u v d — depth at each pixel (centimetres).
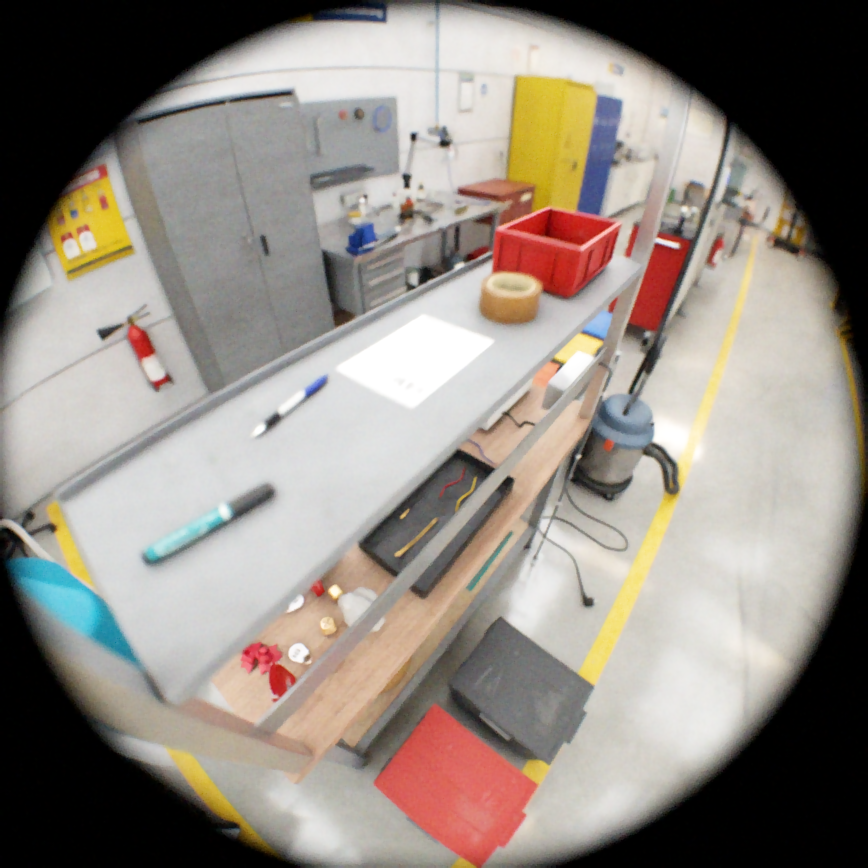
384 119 276.3
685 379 292.4
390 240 255.8
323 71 222.6
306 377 55.5
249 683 71.9
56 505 205.5
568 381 96.0
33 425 189.1
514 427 124.5
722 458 232.4
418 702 143.0
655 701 139.6
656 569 180.9
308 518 38.5
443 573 87.5
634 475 223.5
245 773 123.0
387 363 57.9
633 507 207.3
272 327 241.1
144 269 204.9
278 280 228.8
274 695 60.9
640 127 703.1
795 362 317.0
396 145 297.6
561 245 67.7
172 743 29.0
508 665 126.1
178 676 27.7
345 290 267.3
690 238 261.8
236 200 186.3
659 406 268.5
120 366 218.5
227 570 34.4
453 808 97.2
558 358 178.1
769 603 164.4
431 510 101.5
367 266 244.3
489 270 83.6
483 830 92.7
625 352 318.5
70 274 173.6
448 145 273.3
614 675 147.9
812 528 192.5
